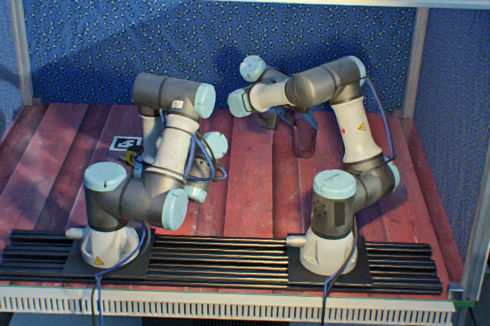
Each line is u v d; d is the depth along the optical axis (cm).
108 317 238.3
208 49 236.8
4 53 224.8
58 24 233.7
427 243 182.3
